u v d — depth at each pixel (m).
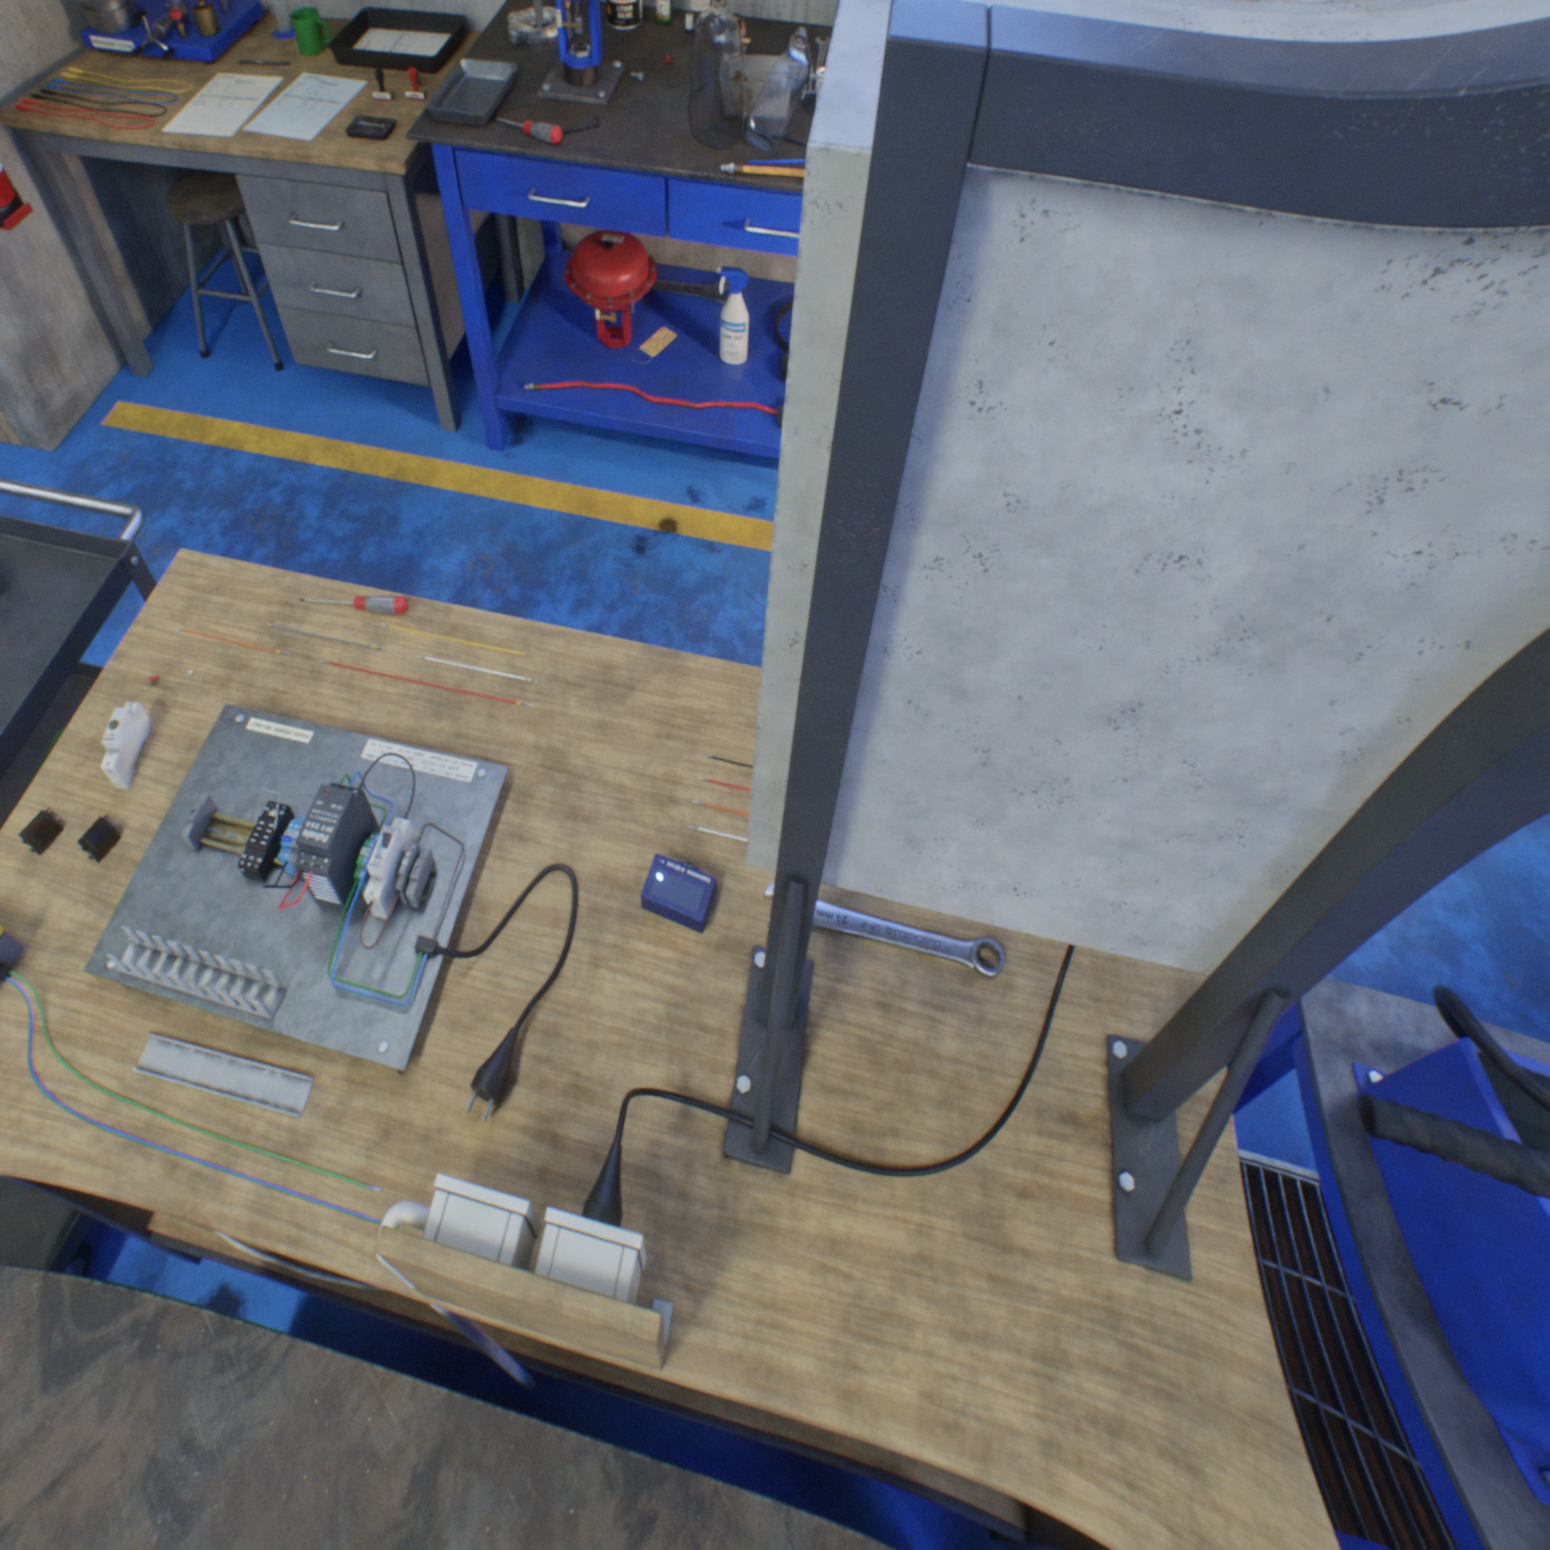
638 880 1.109
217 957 0.996
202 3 2.589
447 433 2.872
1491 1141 0.898
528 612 2.468
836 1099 0.973
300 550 2.594
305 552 2.589
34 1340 0.913
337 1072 0.987
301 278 2.624
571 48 2.259
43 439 2.796
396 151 2.327
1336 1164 1.174
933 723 0.678
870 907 1.091
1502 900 2.018
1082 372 0.469
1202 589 0.541
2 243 2.555
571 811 1.160
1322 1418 1.480
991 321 0.462
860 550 0.525
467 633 1.321
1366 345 0.424
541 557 2.580
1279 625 0.545
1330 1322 1.548
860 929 1.066
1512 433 0.438
